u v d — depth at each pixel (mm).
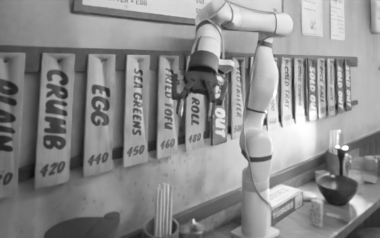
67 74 810
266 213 1106
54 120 781
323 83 1748
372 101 2307
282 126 1454
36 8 789
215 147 1195
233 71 1246
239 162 1285
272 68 1176
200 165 1140
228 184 1235
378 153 2343
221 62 891
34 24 785
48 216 788
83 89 862
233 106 1232
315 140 1715
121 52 926
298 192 1340
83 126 857
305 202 1389
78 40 858
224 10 955
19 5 764
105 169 862
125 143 908
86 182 857
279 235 1126
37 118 780
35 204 770
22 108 759
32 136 771
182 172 1083
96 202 873
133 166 956
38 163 751
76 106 847
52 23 814
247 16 1056
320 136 1754
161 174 1024
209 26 910
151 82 1012
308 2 1719
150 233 938
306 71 1637
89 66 851
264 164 1111
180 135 1078
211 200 1159
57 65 795
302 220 1234
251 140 1104
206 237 1108
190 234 970
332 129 1857
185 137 1065
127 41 959
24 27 769
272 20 1138
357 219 1267
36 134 777
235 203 1232
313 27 1744
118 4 929
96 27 894
